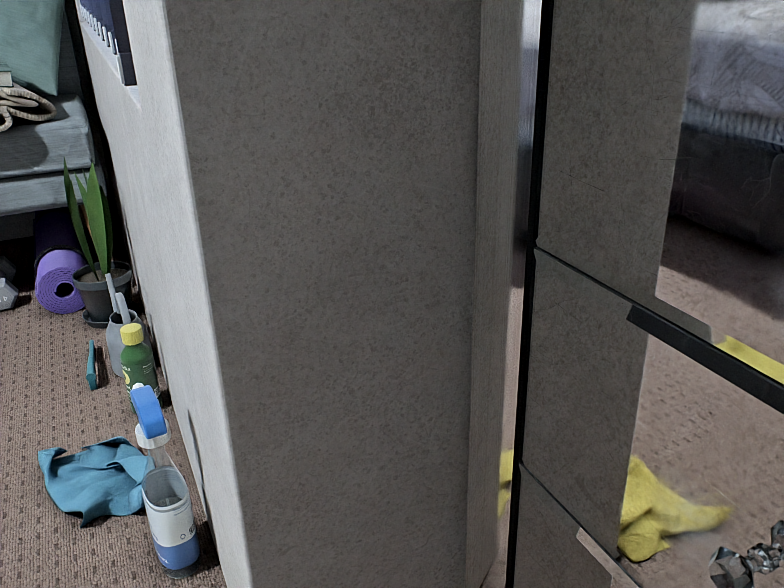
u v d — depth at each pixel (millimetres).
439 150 561
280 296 552
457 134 562
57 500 1084
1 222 2142
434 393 658
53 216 1983
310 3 476
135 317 1465
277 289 548
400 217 569
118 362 1410
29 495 1115
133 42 633
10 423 1292
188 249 558
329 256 556
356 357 605
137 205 1087
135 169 960
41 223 1966
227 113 481
